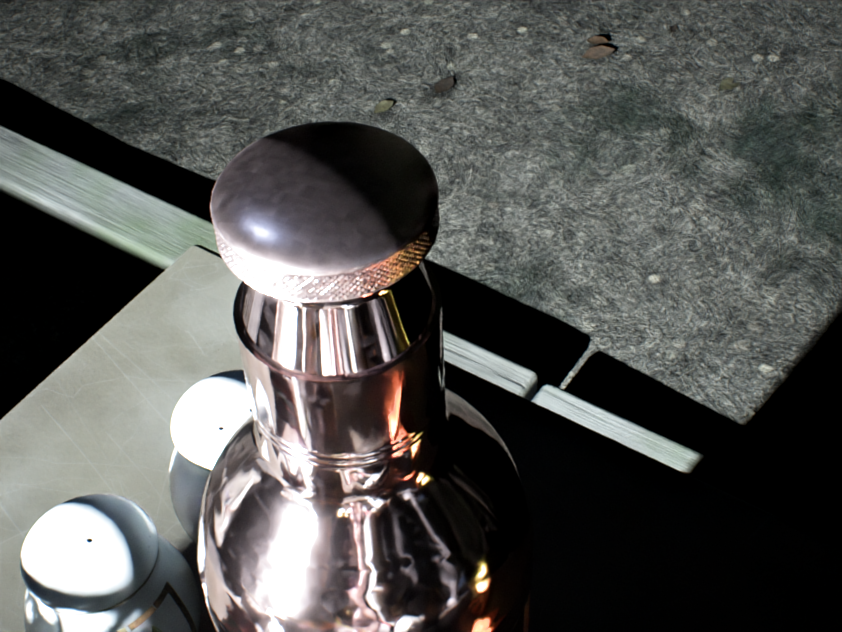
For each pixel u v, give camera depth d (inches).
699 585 18.18
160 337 21.85
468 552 10.89
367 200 8.80
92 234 72.68
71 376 21.29
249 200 8.87
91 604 15.11
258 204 8.83
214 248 70.51
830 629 17.61
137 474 19.84
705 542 18.68
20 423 20.61
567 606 18.01
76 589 15.13
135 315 22.23
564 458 19.83
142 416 20.65
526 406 20.57
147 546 15.60
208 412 16.87
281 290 8.71
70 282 75.15
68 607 15.11
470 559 10.91
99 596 15.13
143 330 21.98
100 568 15.26
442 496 10.73
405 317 9.40
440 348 10.00
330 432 9.75
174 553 16.59
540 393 62.98
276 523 10.67
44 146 77.22
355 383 9.36
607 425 61.41
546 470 19.68
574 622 17.83
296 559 10.63
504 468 11.57
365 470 10.13
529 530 11.81
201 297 22.49
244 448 11.14
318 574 10.59
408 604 10.67
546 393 62.92
